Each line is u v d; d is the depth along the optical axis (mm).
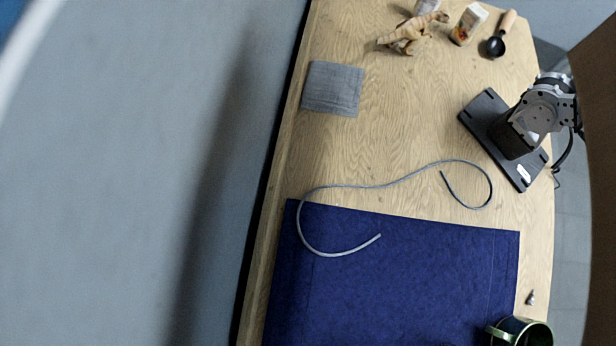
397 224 456
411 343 410
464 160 478
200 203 226
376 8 569
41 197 76
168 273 183
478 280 430
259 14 272
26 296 69
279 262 446
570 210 1315
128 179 127
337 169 483
